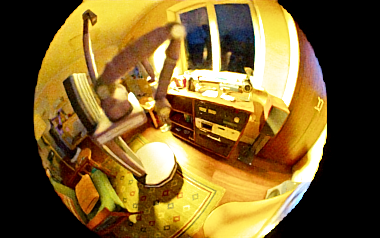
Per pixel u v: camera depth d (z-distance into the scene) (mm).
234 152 1051
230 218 192
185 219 452
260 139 669
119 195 641
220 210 407
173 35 224
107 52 1759
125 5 401
